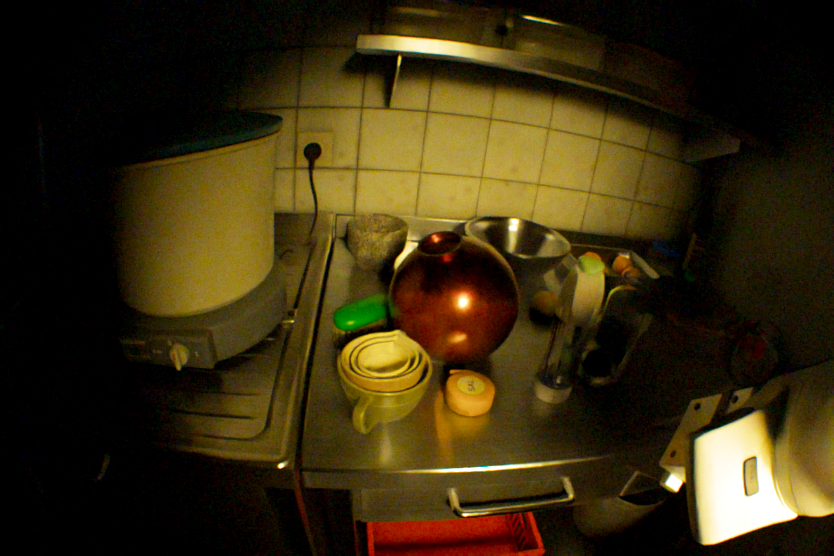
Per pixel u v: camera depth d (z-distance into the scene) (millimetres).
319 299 784
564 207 1089
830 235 625
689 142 988
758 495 157
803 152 670
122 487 472
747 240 923
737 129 731
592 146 1003
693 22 805
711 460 170
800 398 151
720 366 753
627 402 637
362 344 551
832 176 589
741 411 182
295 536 591
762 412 167
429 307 579
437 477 501
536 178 1036
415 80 866
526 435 560
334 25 763
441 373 651
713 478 168
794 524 637
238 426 504
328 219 1002
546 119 953
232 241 537
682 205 1126
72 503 499
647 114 963
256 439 486
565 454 536
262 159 535
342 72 830
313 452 490
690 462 180
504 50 621
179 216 459
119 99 720
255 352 636
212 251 516
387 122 913
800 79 607
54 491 478
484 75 878
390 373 505
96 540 765
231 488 483
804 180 686
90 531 779
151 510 508
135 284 491
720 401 259
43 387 697
